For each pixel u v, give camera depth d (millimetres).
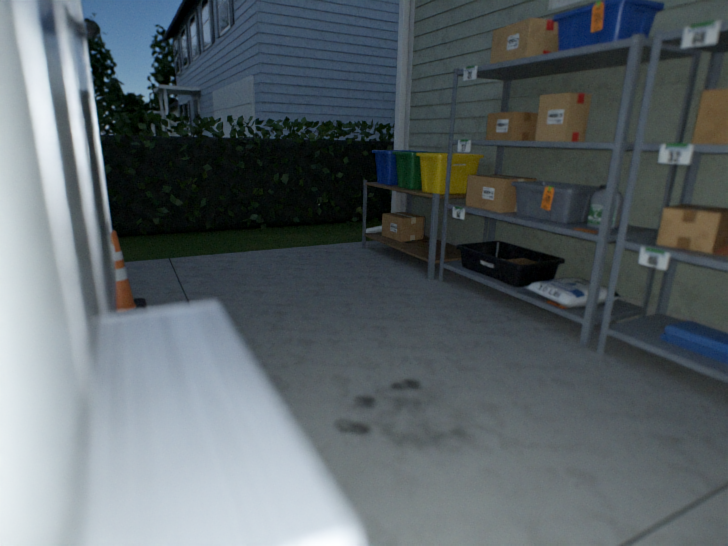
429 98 3970
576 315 2332
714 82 2070
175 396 559
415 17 4016
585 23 2200
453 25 3606
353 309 2733
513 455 1492
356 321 2555
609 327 2189
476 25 3379
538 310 2791
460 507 1275
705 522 1245
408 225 3904
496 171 3302
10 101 348
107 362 638
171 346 690
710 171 2147
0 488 219
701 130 1799
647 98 1893
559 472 1420
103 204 1677
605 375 2025
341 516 388
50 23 686
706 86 2084
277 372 1981
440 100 3837
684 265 2294
